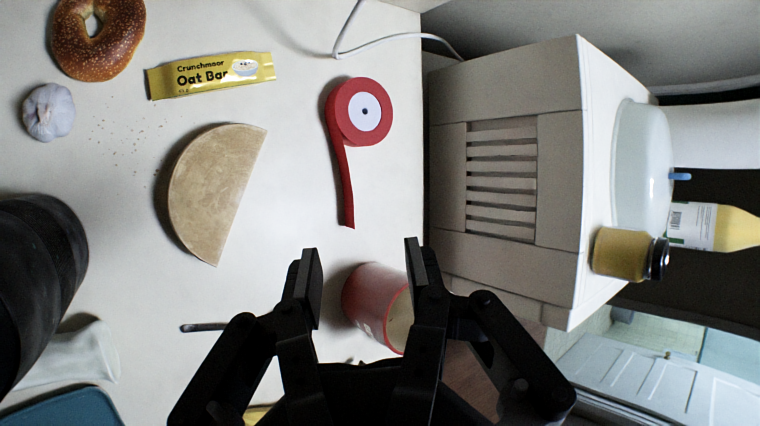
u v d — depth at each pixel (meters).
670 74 0.675
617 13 0.433
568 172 0.353
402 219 0.461
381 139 0.403
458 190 0.494
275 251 0.369
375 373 0.110
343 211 0.411
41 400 0.226
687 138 0.432
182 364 0.316
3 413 0.219
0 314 0.184
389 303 0.341
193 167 0.292
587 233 0.352
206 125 0.320
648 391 1.968
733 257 1.379
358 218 0.423
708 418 1.634
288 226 0.375
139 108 0.283
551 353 2.649
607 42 0.565
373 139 0.398
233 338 0.127
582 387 2.314
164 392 0.304
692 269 1.575
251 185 0.350
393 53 0.435
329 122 0.383
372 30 0.416
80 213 0.258
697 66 0.580
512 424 0.092
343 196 0.410
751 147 0.358
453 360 1.911
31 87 0.220
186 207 0.290
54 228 0.183
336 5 0.386
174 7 0.289
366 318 0.364
